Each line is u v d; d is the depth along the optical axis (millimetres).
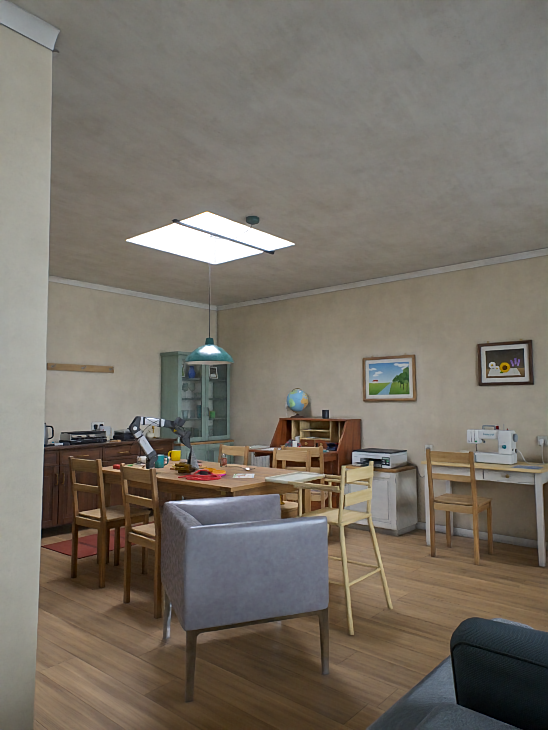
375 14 1881
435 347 5371
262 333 6910
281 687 2410
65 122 2586
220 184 3307
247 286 6190
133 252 4786
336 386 6121
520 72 2217
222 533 2383
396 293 5685
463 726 953
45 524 5050
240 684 2437
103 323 6121
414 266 5319
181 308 7001
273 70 2186
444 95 2372
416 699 1219
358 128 2645
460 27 1950
